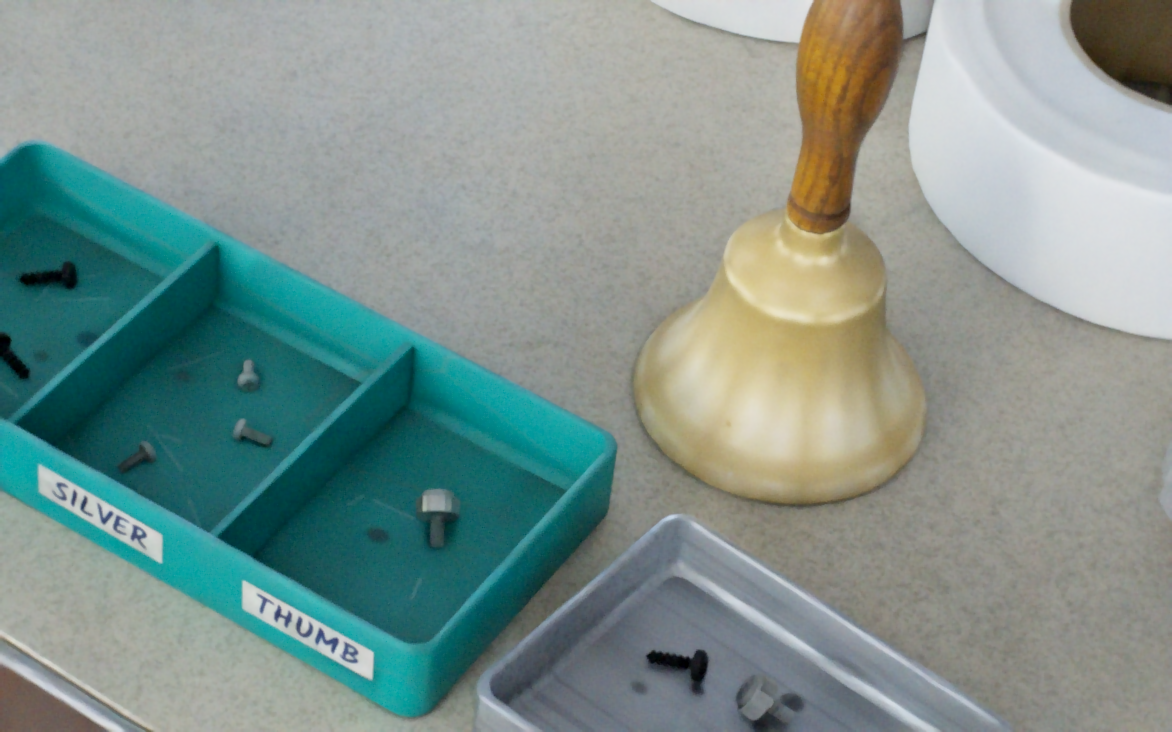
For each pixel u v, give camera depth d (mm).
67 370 849
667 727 809
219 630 824
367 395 855
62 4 997
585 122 978
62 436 860
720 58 1006
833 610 818
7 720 829
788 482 869
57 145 951
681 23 1016
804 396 863
